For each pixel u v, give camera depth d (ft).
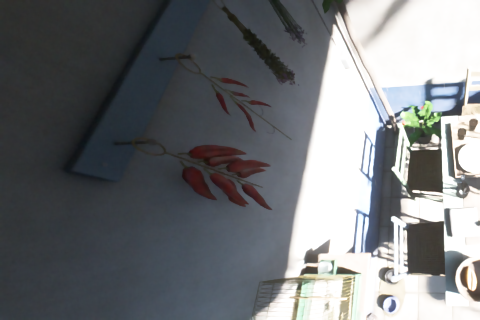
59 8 1.235
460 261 4.305
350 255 3.326
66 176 1.242
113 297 1.404
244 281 2.317
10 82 1.088
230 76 2.227
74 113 1.275
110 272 1.395
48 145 1.188
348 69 5.079
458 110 7.537
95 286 1.334
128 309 1.469
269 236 2.663
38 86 1.164
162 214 1.660
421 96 6.873
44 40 1.185
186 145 1.828
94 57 1.355
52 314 1.186
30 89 1.141
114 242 1.415
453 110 7.538
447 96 6.870
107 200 1.391
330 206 4.107
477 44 5.164
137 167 1.531
